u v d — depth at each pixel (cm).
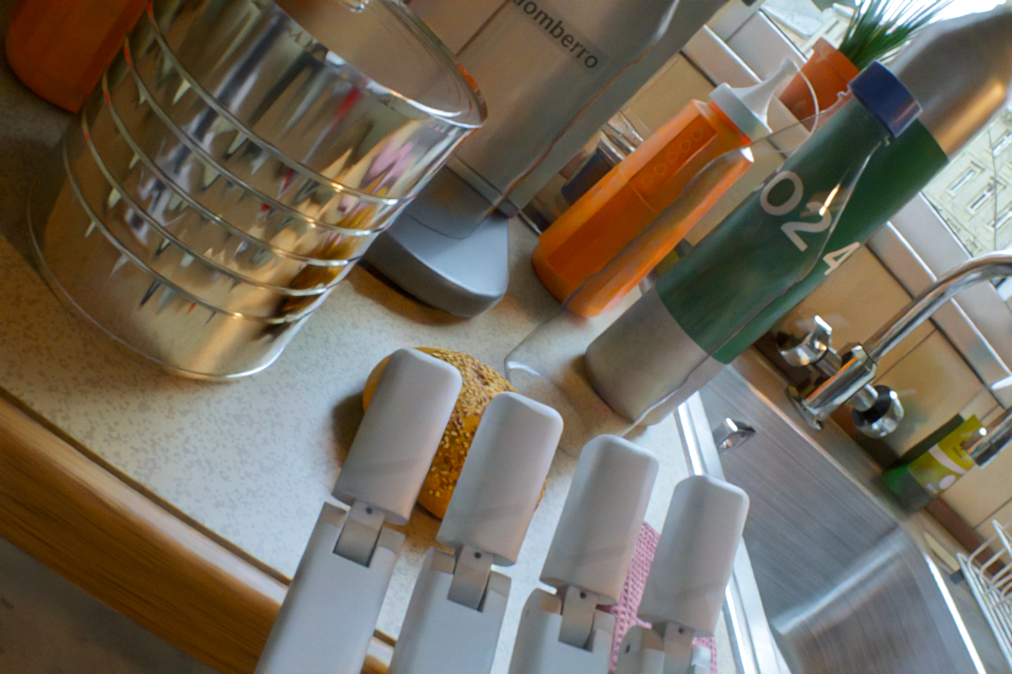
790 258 42.8
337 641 12.8
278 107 20.7
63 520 20.3
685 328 45.1
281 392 28.5
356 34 23.4
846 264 82.6
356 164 22.2
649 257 51.9
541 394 42.8
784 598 84.8
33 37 27.3
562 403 43.8
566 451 40.5
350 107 21.0
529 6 44.2
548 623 14.5
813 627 84.9
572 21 44.6
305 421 28.4
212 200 21.8
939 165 40.6
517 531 15.1
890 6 74.7
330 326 33.4
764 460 76.6
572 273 52.1
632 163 50.9
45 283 23.5
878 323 86.0
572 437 41.9
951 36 38.4
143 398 23.6
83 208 22.6
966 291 95.7
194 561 21.1
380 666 23.2
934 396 90.6
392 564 14.2
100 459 21.0
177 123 21.0
